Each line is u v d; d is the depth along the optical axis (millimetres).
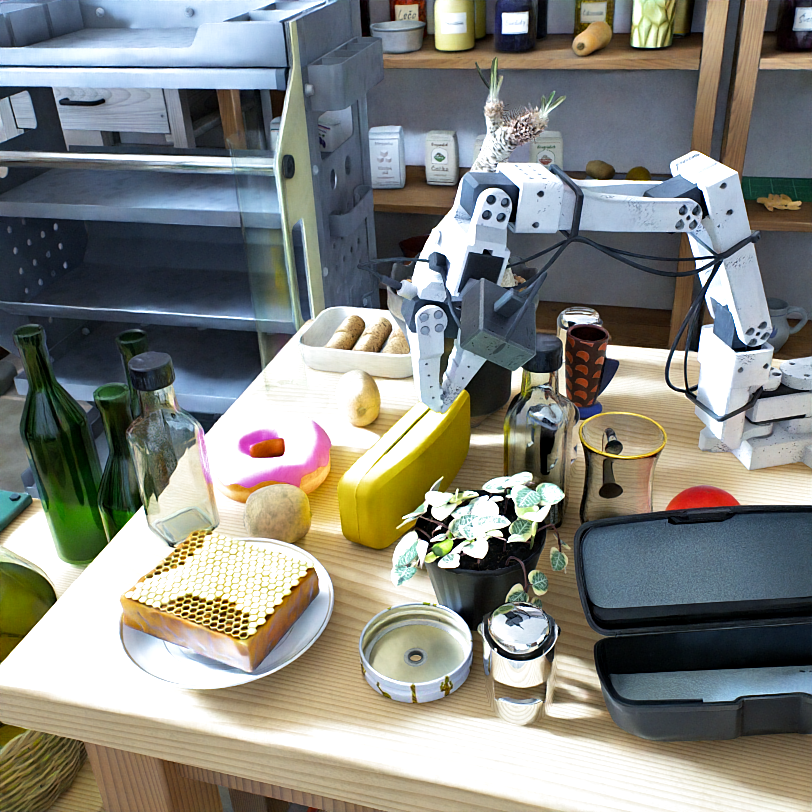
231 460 718
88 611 632
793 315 2466
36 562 1122
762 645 552
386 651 584
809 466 739
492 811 502
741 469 741
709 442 759
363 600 628
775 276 2428
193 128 2272
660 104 2297
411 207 2253
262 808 1297
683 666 554
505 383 802
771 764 502
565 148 2416
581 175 2394
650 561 580
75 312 1688
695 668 554
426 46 2205
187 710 553
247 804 1303
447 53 2110
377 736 529
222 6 1677
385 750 521
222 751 546
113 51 1398
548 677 520
